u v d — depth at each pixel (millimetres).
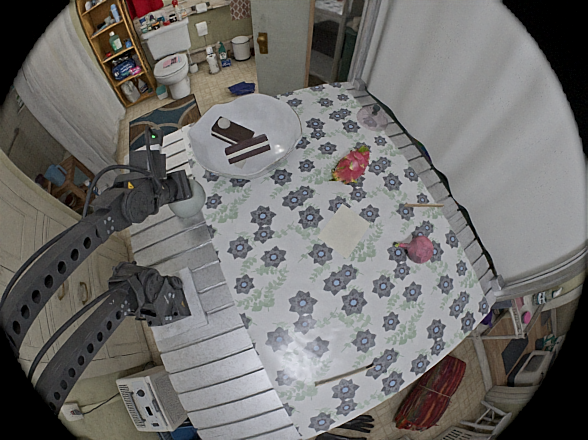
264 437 380
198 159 573
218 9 1843
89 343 203
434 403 839
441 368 971
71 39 874
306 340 483
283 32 1081
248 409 412
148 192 348
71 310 690
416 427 796
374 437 964
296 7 917
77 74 1089
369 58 749
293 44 1152
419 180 658
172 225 590
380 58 670
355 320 500
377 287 531
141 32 1610
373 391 427
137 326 1188
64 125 907
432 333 478
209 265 562
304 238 581
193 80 2226
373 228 593
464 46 365
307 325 497
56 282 166
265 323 498
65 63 897
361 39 641
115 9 1044
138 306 339
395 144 714
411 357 456
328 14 927
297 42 1135
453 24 347
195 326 477
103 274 1071
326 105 778
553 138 237
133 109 2071
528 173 353
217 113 652
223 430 383
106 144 1565
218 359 470
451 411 972
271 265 553
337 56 1177
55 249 180
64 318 618
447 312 497
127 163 678
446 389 866
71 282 763
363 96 823
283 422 399
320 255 564
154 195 372
